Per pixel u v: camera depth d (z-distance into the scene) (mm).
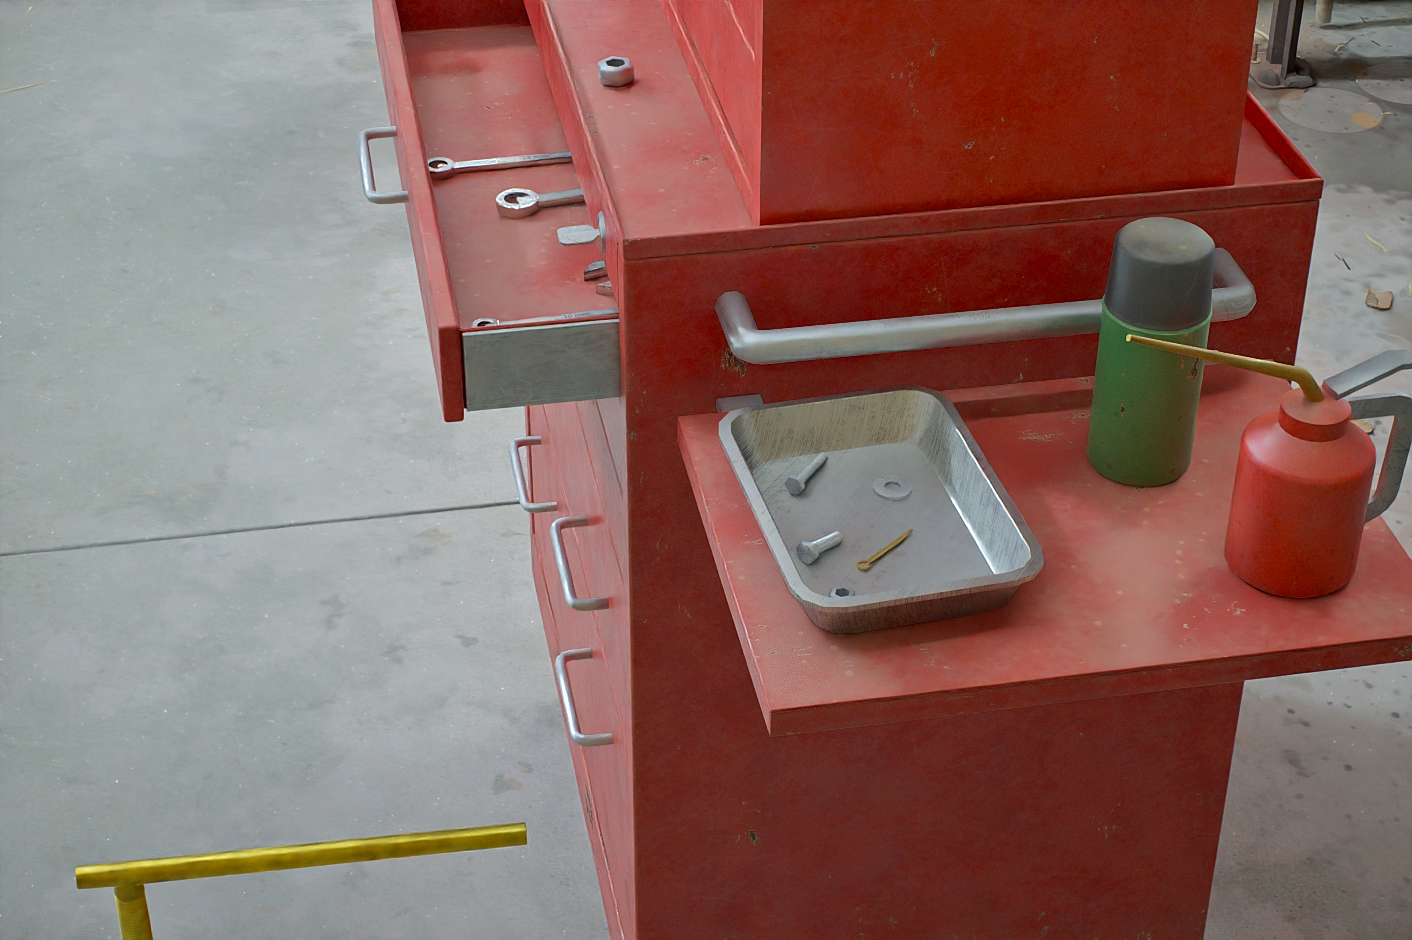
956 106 1570
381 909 2319
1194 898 1998
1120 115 1595
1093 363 1687
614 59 1794
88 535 2815
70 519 2841
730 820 1858
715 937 1923
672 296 1597
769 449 1571
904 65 1547
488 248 1834
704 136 1722
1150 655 1419
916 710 1398
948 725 1845
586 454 1926
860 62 1540
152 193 3503
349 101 3752
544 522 2357
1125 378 1516
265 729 2534
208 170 3562
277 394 3064
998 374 1678
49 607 2703
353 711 2558
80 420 3014
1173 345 1363
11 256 3351
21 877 2352
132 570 2760
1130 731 1883
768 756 1830
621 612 1799
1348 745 2519
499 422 3013
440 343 1618
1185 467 1562
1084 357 1683
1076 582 1475
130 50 3903
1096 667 1410
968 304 1642
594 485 1892
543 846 2391
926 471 1562
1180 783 1923
